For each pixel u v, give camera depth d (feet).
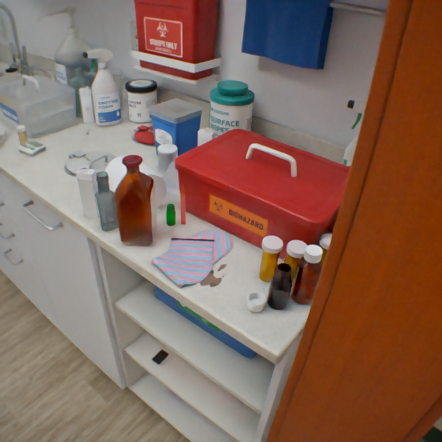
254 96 3.490
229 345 3.192
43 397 4.629
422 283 0.855
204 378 3.788
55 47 5.517
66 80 4.654
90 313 3.859
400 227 0.833
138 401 4.697
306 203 2.425
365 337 1.046
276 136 3.744
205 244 2.688
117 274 3.429
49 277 4.246
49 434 4.246
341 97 3.166
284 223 2.425
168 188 3.259
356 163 0.852
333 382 1.223
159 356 3.931
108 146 3.898
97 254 3.208
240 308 2.260
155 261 2.489
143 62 3.951
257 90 3.673
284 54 3.075
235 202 2.611
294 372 1.363
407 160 0.755
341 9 2.662
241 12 3.373
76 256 3.373
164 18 3.478
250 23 3.146
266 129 3.781
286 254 2.553
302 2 2.782
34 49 5.932
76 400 4.640
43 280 4.478
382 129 0.761
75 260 3.435
